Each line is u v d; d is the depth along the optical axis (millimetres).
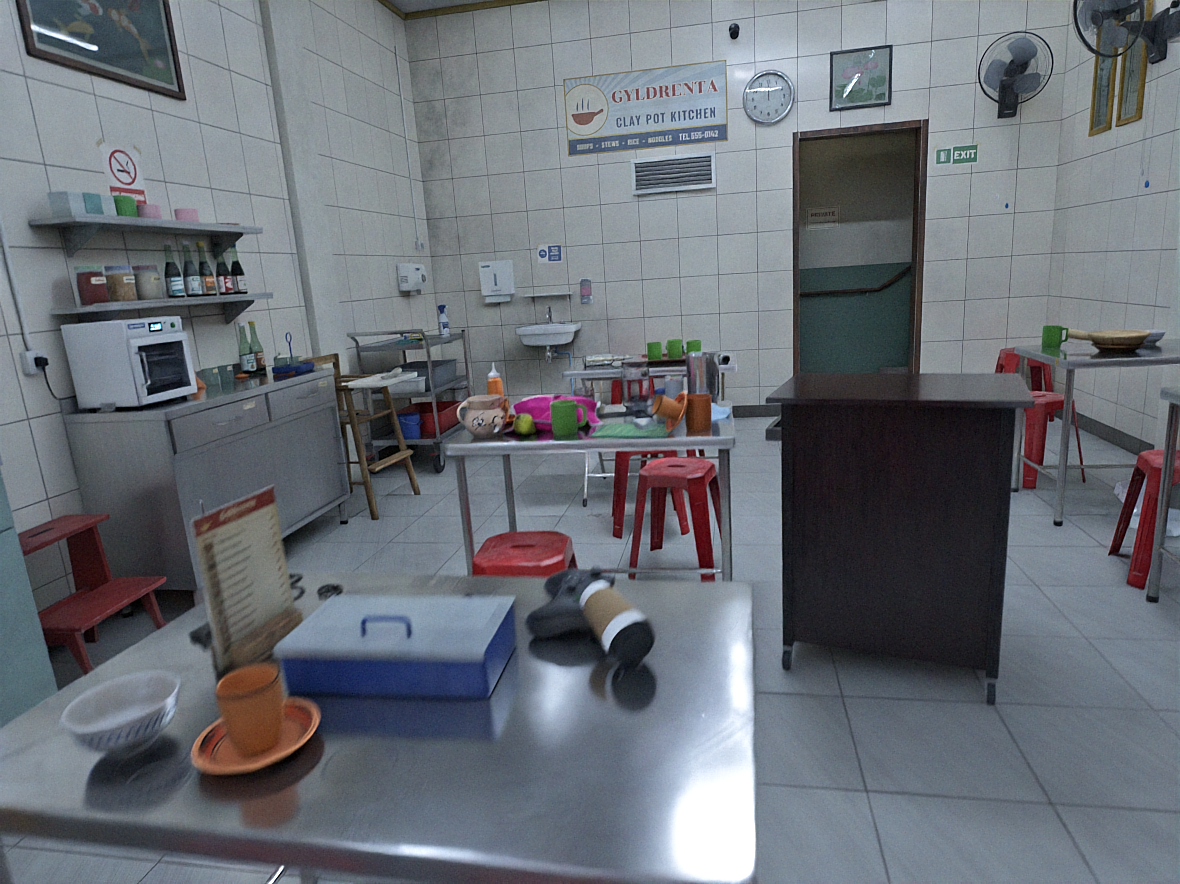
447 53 5805
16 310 2619
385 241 5417
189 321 3450
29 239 2673
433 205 6112
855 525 2105
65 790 767
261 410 3240
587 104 5702
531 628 1015
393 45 5613
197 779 770
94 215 2707
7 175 2597
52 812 737
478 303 6239
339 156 4804
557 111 5756
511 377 6340
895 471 2023
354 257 4968
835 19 5261
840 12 5245
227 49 3751
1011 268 5430
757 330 5870
